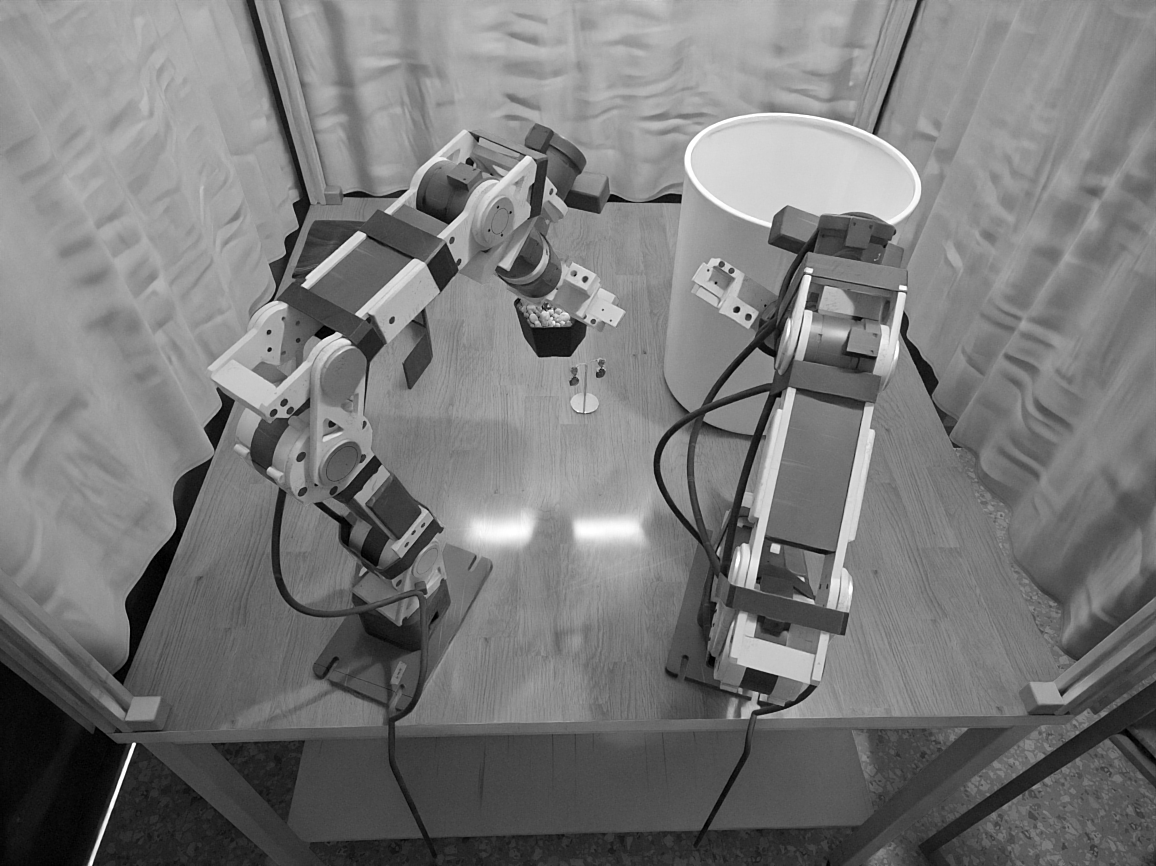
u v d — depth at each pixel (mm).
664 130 1451
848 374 556
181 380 1034
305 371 533
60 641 695
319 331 607
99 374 851
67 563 775
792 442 557
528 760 1424
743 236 880
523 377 1196
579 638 904
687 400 1130
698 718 846
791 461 554
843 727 905
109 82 853
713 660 660
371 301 562
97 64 834
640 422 1141
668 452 1104
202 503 1012
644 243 1453
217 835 1529
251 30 1274
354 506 718
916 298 1301
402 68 1366
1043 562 958
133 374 910
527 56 1347
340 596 928
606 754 1437
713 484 1067
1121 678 792
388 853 1518
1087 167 876
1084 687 817
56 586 749
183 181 1004
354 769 1402
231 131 1190
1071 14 917
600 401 1167
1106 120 846
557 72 1373
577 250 1429
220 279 1096
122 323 868
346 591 933
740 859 1535
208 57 1110
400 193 1584
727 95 1403
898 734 1716
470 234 618
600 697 857
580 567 969
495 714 840
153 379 934
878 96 1371
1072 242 919
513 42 1336
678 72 1380
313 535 985
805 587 627
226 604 916
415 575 790
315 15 1287
